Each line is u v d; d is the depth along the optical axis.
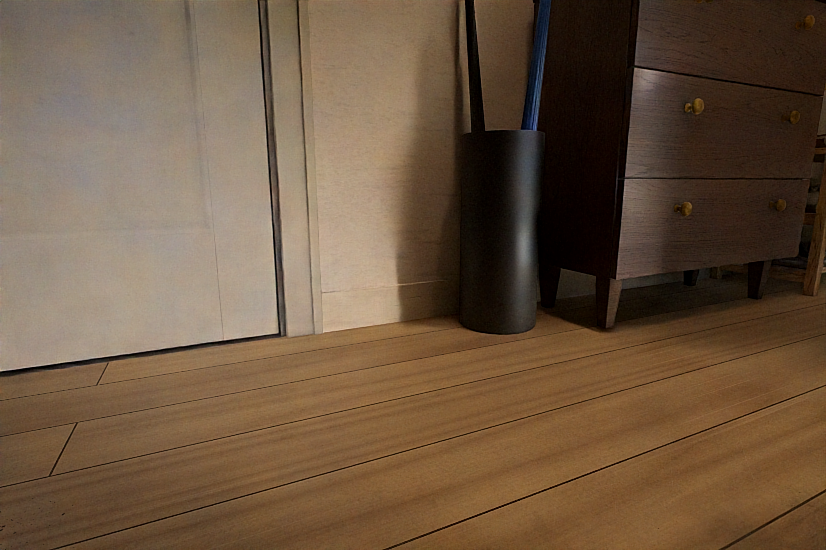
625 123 0.974
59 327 0.884
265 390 0.793
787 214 1.295
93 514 0.494
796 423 0.676
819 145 1.417
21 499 0.518
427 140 1.150
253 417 0.700
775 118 1.189
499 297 1.064
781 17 1.126
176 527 0.475
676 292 1.503
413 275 1.200
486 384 0.813
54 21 0.805
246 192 0.989
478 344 1.018
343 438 0.641
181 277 0.963
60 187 0.850
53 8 0.802
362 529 0.471
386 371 0.872
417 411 0.717
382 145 1.101
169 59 0.890
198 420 0.692
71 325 0.892
